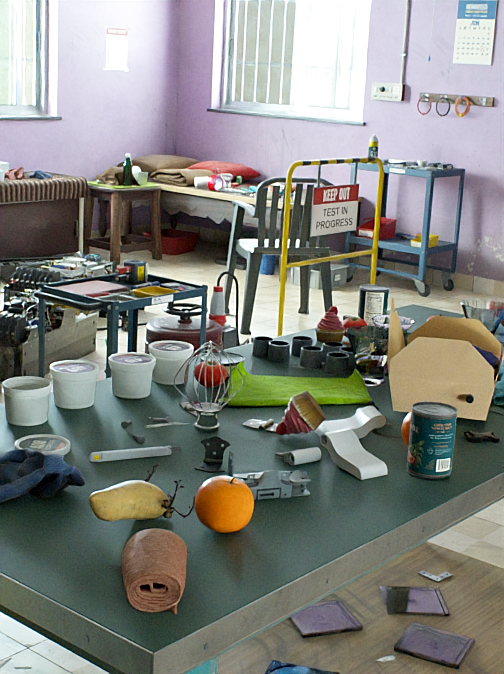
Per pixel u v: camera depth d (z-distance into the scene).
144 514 1.414
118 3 8.033
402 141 7.409
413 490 1.586
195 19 8.430
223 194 7.375
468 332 2.086
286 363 2.223
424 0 7.144
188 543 1.374
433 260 7.391
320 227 5.588
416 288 7.240
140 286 3.885
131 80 8.274
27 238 7.211
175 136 8.745
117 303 3.544
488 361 1.913
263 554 1.354
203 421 1.786
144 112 8.438
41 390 1.765
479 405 1.871
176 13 8.495
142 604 1.198
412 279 7.511
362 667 2.256
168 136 8.685
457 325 2.092
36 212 7.226
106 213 8.339
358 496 1.553
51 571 1.281
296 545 1.384
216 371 2.007
